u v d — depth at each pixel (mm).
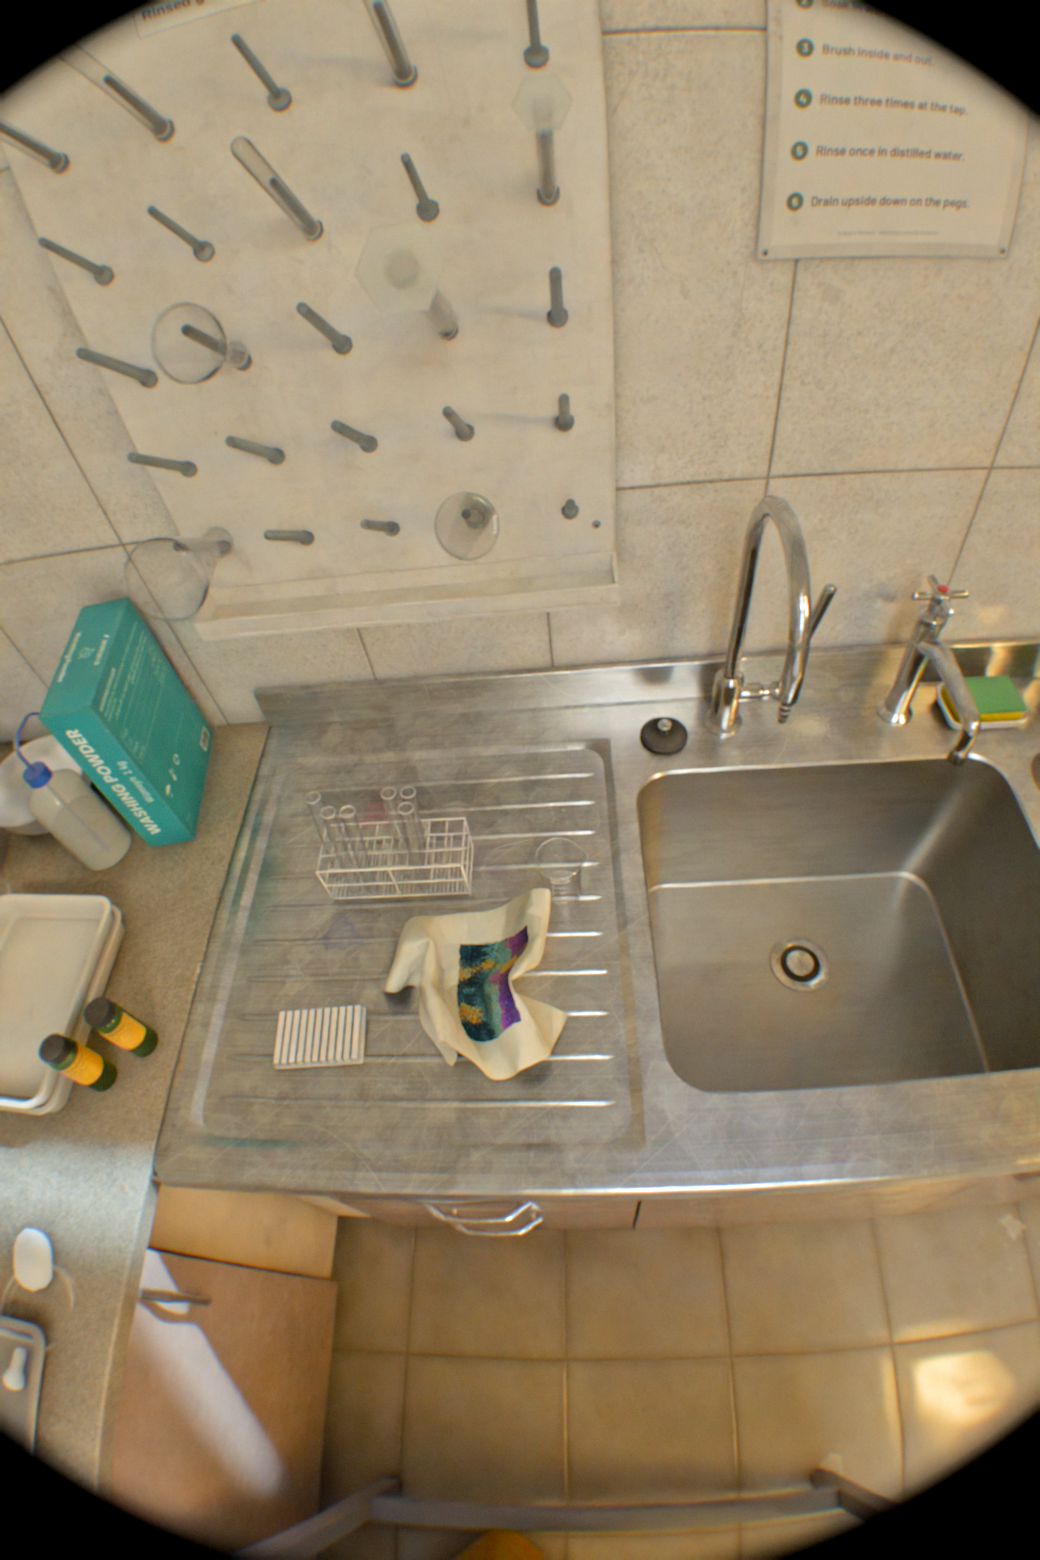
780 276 600
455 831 918
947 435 706
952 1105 642
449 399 685
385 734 1029
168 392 677
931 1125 635
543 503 771
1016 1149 608
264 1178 678
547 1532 1036
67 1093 740
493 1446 1137
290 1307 1052
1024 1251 1204
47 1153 710
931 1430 1043
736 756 931
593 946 799
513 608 809
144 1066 762
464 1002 770
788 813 990
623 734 976
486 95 490
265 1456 895
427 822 932
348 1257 1364
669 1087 692
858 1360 1146
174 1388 725
